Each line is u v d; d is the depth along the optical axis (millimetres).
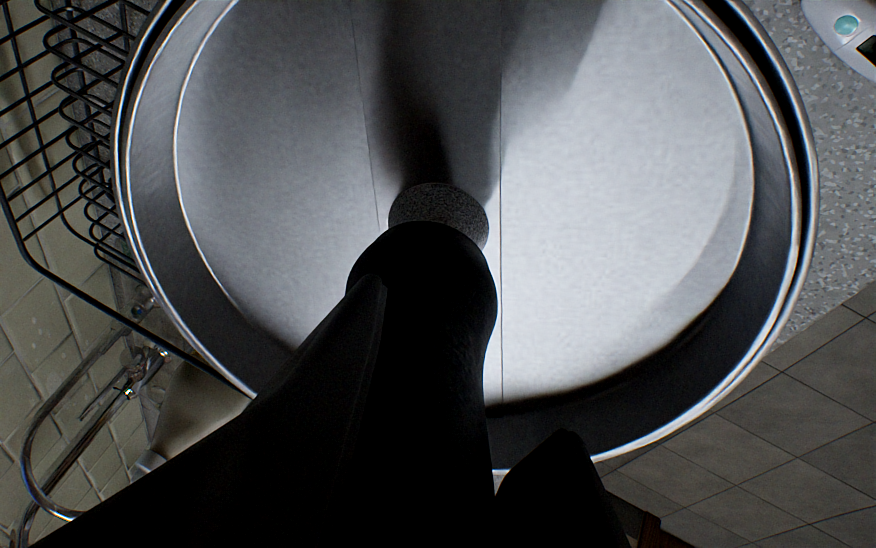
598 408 137
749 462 1939
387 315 83
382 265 94
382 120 112
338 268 134
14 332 687
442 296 88
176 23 95
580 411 139
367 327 61
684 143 104
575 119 105
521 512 74
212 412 582
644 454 2163
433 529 57
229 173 125
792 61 292
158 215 126
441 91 106
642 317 125
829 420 1663
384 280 91
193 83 116
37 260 662
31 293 683
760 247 106
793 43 286
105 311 574
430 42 102
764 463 1910
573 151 108
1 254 601
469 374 80
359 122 113
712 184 107
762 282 105
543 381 140
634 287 121
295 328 147
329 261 133
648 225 114
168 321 855
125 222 122
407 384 71
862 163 307
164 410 575
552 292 126
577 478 71
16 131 540
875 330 1408
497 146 110
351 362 54
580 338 131
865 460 1703
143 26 98
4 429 761
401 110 110
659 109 102
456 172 114
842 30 260
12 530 748
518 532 72
